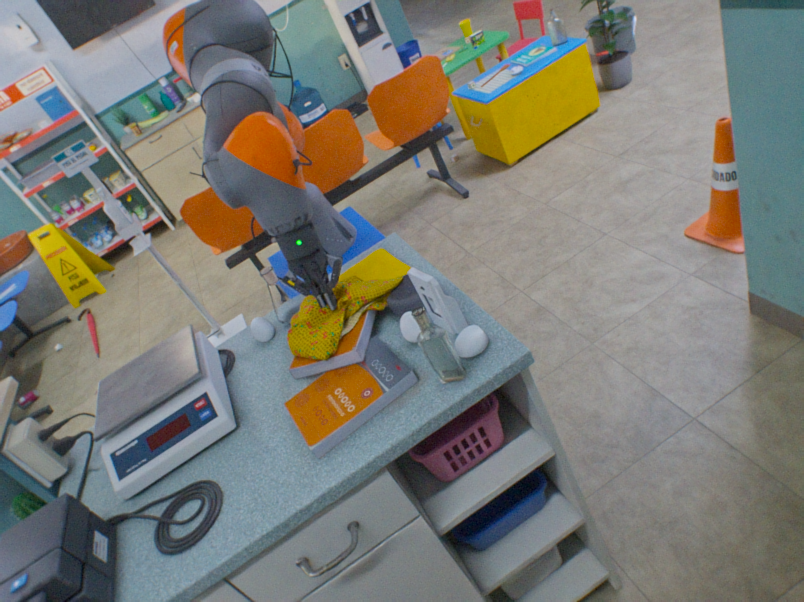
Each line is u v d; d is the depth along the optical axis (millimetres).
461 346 956
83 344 3995
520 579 1400
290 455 985
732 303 1966
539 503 1300
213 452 1077
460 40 3961
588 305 2244
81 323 4300
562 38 3208
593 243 2513
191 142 4704
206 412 1079
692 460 1620
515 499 1362
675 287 2127
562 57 3145
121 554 976
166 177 4738
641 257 2321
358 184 3191
